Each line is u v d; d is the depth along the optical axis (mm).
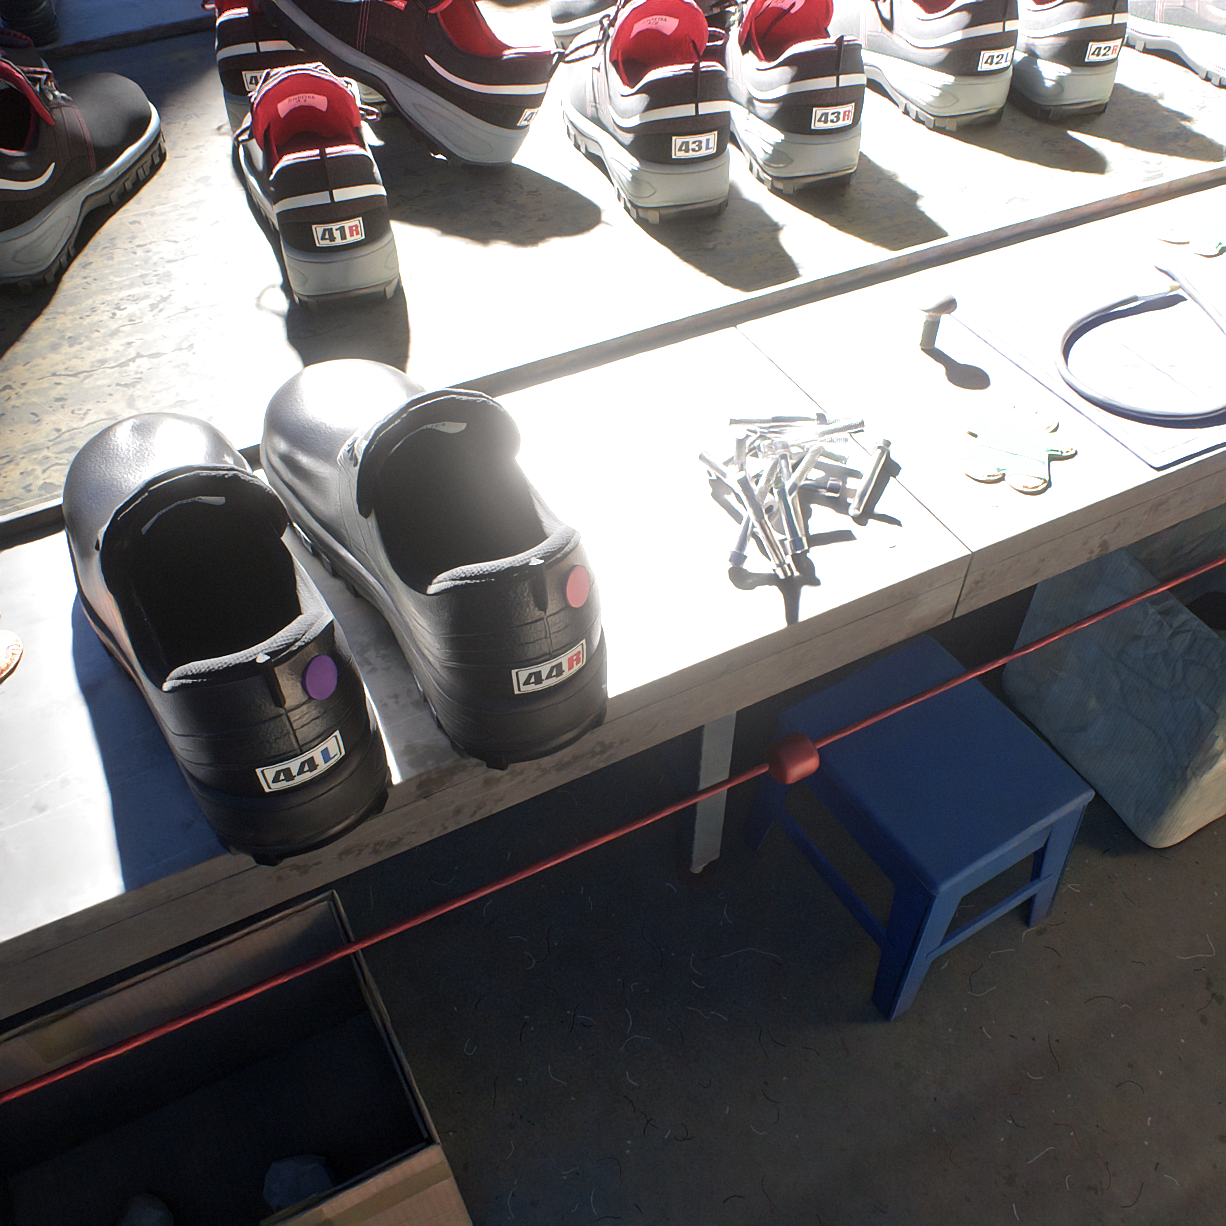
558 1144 1158
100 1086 1095
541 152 1033
